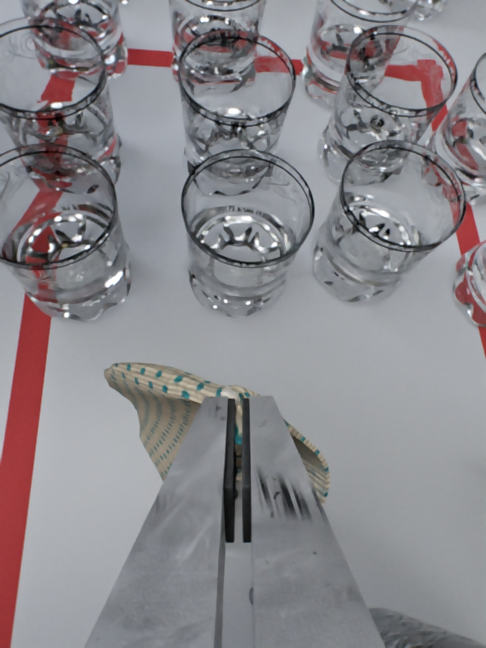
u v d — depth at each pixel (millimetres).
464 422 334
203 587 73
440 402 337
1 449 294
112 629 67
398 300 364
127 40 432
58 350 321
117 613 69
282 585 73
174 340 332
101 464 297
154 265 352
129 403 313
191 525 84
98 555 279
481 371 349
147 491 294
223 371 328
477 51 477
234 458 109
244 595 280
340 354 342
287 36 456
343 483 309
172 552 79
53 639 262
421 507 309
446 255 384
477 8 502
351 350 344
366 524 301
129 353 325
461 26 489
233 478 99
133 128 396
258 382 328
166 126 401
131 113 402
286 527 83
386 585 290
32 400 307
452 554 301
